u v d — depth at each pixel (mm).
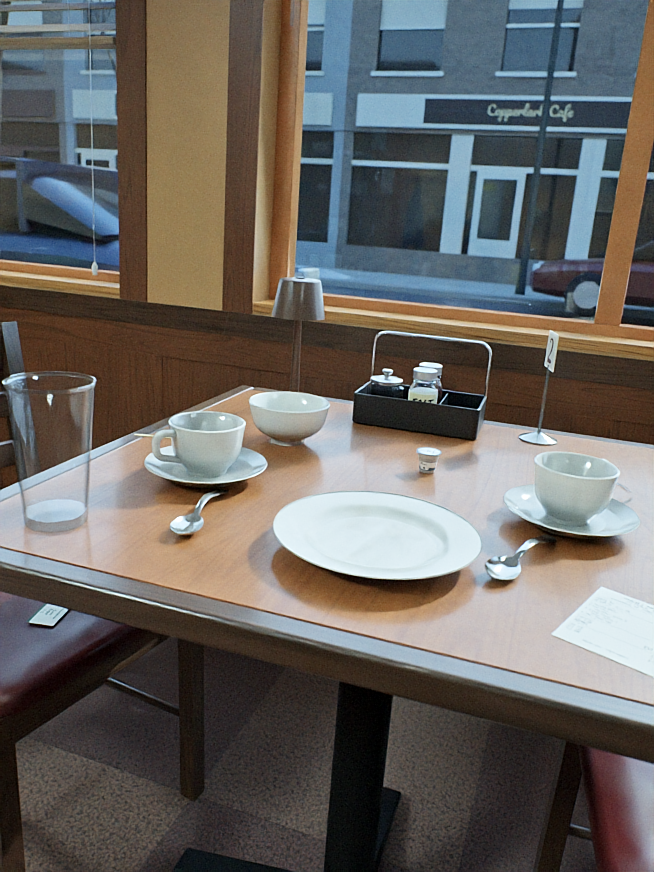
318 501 771
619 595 653
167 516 755
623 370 1386
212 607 587
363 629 571
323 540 703
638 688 520
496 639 570
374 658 536
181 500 799
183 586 617
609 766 856
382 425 1139
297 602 604
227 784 1393
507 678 521
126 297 1720
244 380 1673
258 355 1642
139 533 711
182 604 588
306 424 983
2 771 935
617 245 1418
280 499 822
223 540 709
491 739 1568
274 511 787
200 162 1577
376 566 657
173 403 1753
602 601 640
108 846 1240
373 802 1011
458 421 1100
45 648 1002
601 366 1398
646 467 1034
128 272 1701
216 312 1648
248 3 1455
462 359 1485
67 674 987
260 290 1644
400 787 1416
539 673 530
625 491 929
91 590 607
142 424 1796
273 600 605
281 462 946
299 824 1313
